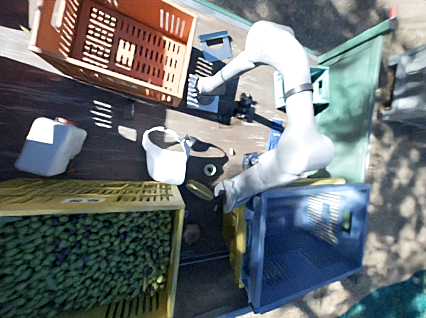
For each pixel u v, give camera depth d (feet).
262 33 0.867
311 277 1.927
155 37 2.121
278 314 6.200
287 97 0.834
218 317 1.664
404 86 7.321
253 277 1.557
